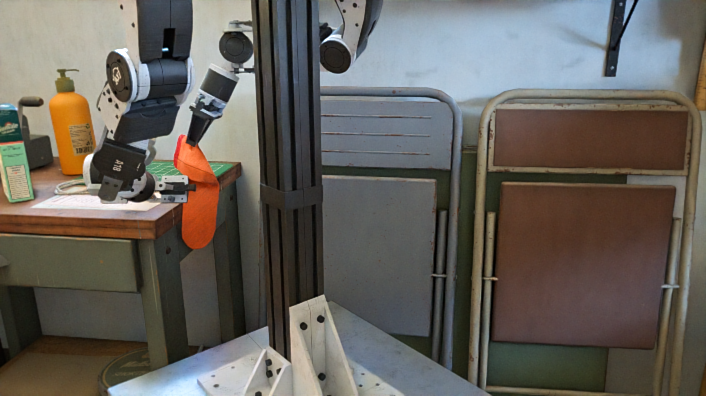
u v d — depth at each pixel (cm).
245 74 125.7
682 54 112.7
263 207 72.6
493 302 119.3
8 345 146.6
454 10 115.8
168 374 85.7
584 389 122.9
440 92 114.4
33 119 136.0
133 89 58.1
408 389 82.1
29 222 92.9
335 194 118.6
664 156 110.8
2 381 130.5
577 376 122.5
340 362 75.1
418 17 117.2
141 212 93.7
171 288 100.0
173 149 133.6
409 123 116.2
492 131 113.9
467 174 117.8
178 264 102.6
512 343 123.1
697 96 112.4
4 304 142.7
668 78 114.4
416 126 116.0
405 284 120.6
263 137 69.4
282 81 63.8
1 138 95.4
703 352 131.5
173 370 86.8
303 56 64.9
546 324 118.4
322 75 123.5
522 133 113.0
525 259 115.9
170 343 100.4
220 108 98.4
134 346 149.1
